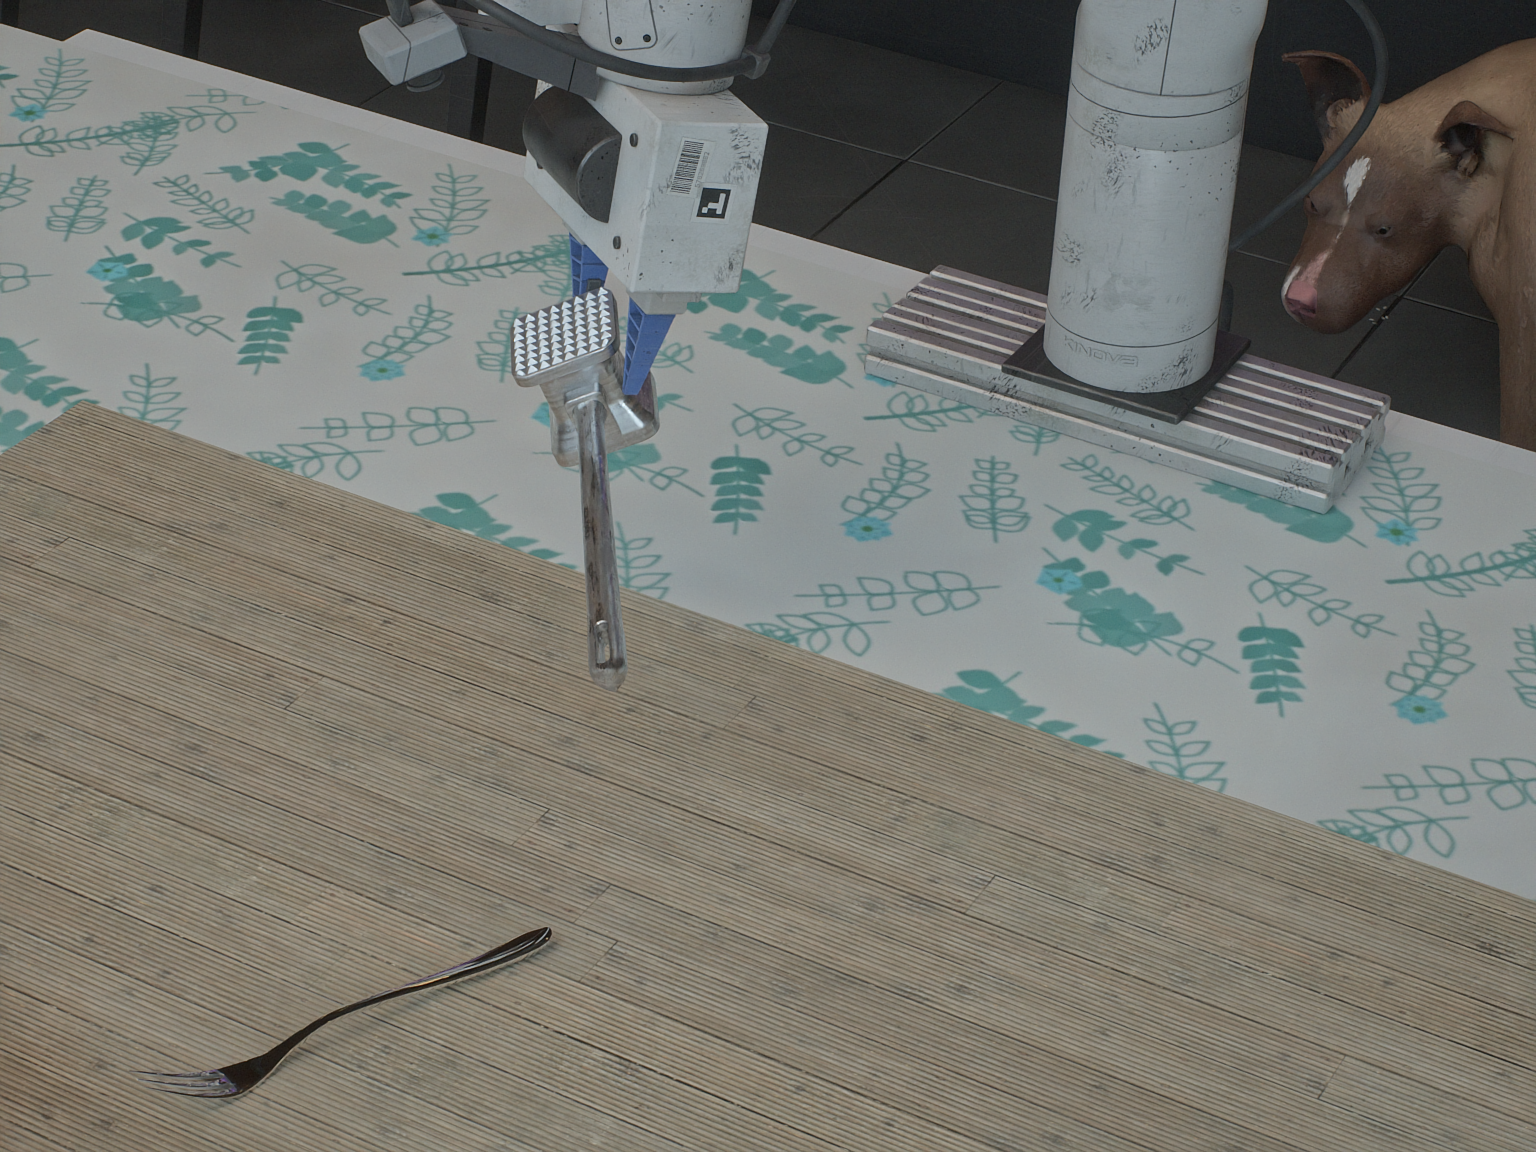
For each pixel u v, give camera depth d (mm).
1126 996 1446
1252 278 3750
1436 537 1775
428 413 1833
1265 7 1712
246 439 1802
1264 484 1796
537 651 1644
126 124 2114
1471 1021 1443
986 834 1538
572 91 1508
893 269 2006
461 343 1900
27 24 4164
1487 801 1580
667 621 1671
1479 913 1506
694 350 1906
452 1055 1394
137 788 1537
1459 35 3846
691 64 1497
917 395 1875
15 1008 1406
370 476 1776
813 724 1604
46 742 1563
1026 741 1600
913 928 1478
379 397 1845
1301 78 3966
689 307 1948
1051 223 3839
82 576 1680
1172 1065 1410
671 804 1546
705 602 1690
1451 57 3863
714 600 1692
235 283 1947
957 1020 1428
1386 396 1837
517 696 1611
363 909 1471
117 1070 1377
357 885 1485
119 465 1770
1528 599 1729
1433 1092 1404
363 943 1452
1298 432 1799
